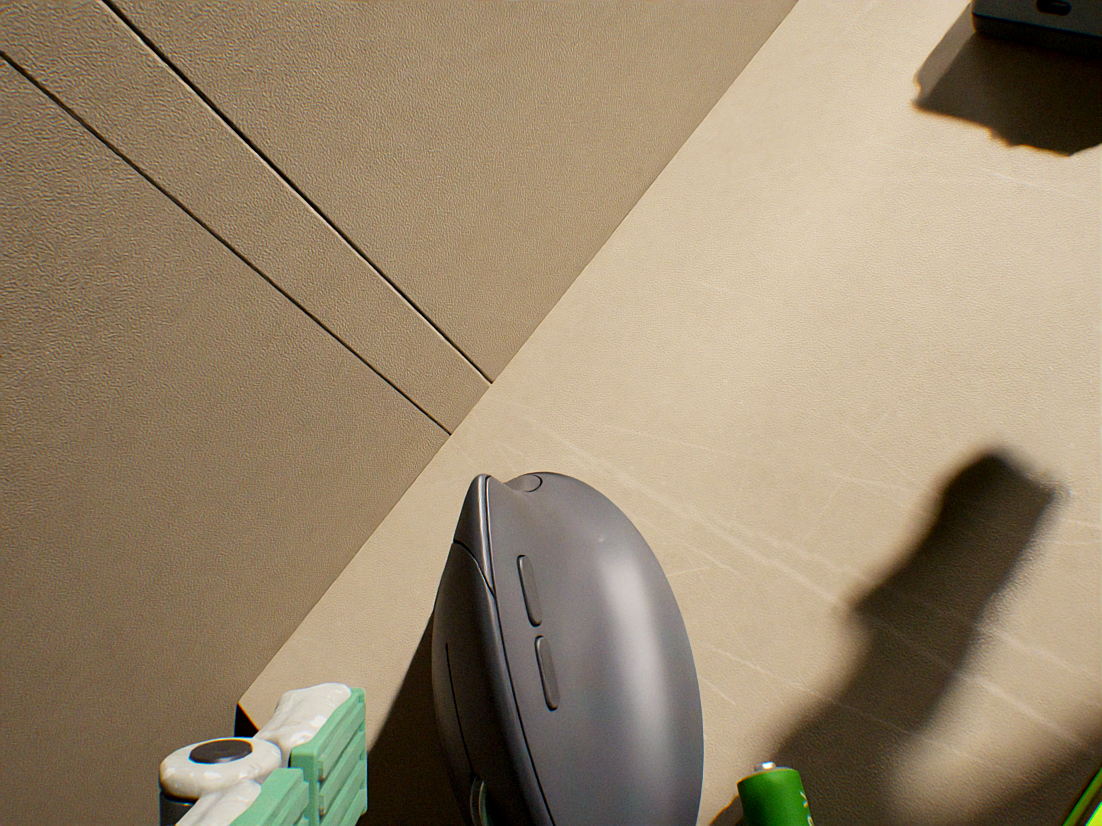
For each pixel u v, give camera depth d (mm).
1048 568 220
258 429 266
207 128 221
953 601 226
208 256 235
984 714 212
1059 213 259
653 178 331
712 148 326
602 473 285
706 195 318
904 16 316
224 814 107
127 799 293
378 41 240
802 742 226
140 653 272
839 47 322
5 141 195
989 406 243
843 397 262
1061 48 279
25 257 207
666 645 241
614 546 259
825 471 255
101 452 238
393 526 311
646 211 326
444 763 264
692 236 312
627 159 318
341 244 258
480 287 299
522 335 321
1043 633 214
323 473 289
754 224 303
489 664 198
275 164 236
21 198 201
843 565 241
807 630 237
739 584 250
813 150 307
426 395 303
